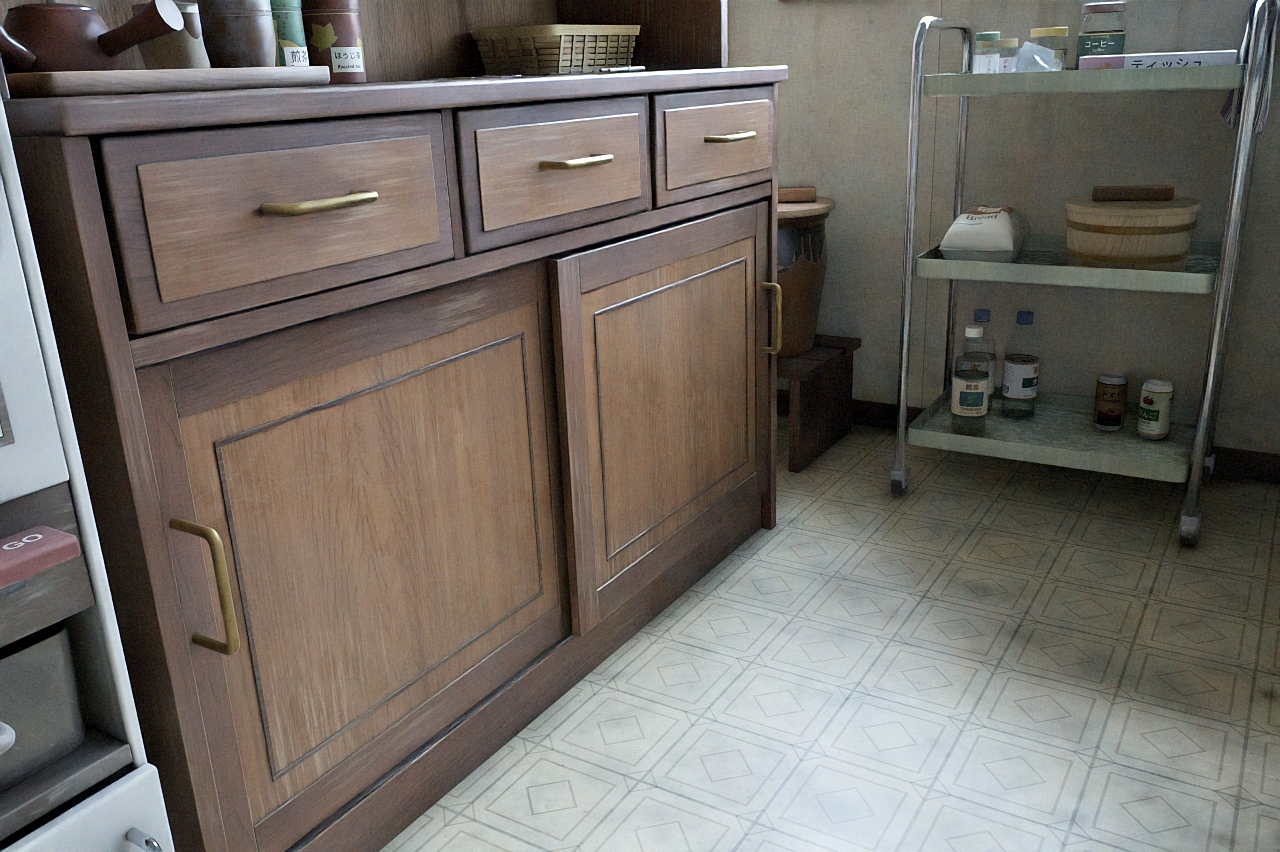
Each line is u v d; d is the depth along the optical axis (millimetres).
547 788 1267
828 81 2286
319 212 946
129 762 856
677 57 1765
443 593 1223
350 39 1364
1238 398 2047
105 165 779
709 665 1512
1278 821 1168
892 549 1846
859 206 2330
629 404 1472
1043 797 1218
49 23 983
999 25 2077
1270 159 1908
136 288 811
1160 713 1363
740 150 1616
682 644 1570
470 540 1251
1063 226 2122
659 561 1603
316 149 934
